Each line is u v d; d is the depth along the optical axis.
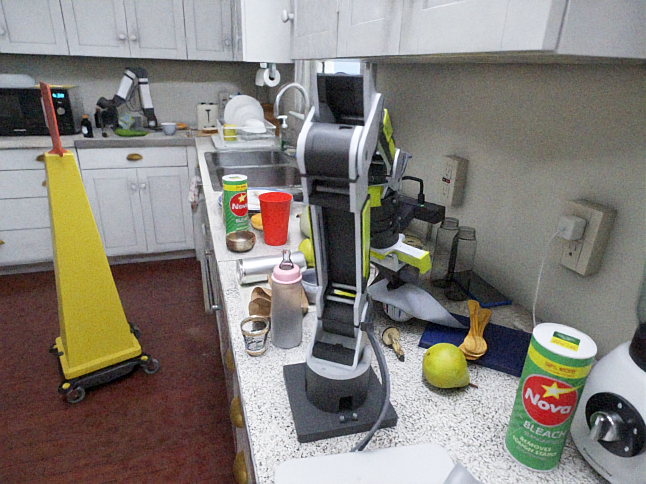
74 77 2.969
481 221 1.007
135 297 2.616
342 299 0.563
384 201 0.673
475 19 0.498
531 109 0.833
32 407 1.767
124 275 2.880
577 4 0.402
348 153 0.399
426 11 0.594
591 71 0.704
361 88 0.411
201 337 2.255
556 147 0.784
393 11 0.684
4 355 2.068
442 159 1.083
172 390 1.884
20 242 2.717
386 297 0.778
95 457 1.554
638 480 0.476
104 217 2.821
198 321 2.394
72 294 1.715
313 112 0.441
